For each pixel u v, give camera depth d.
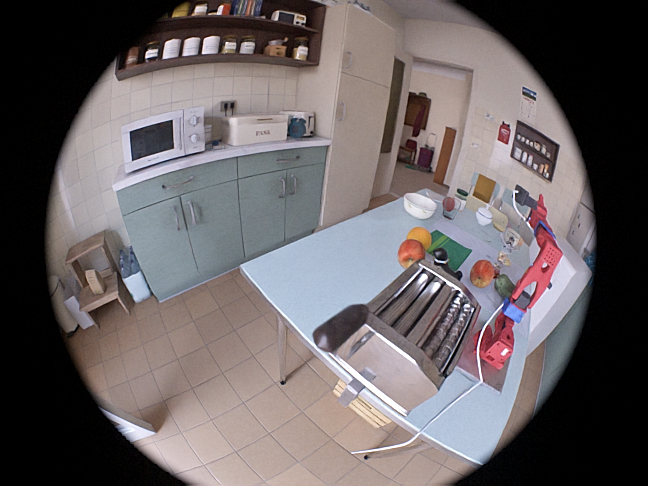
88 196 0.806
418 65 3.811
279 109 1.581
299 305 0.439
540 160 1.382
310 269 0.530
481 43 1.214
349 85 1.329
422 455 0.605
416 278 0.351
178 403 0.726
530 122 1.299
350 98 1.405
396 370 0.239
